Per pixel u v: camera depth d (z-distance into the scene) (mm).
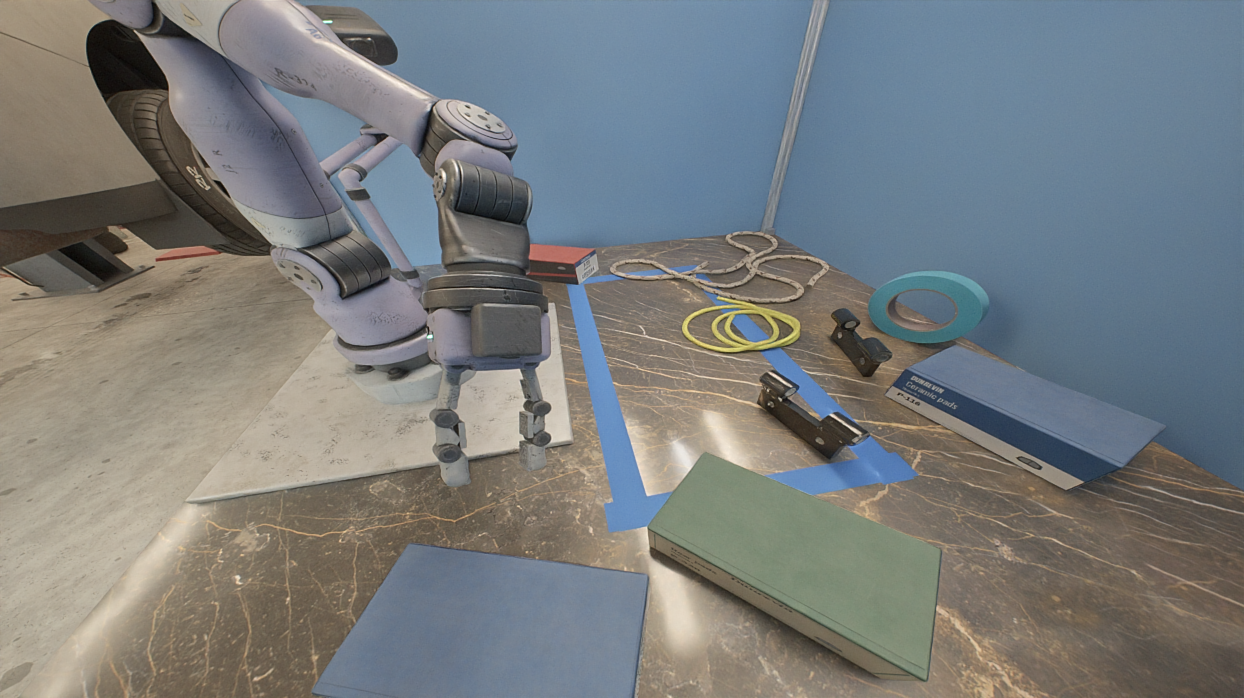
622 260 852
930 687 233
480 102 664
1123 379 387
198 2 192
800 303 647
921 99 520
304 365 542
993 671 238
